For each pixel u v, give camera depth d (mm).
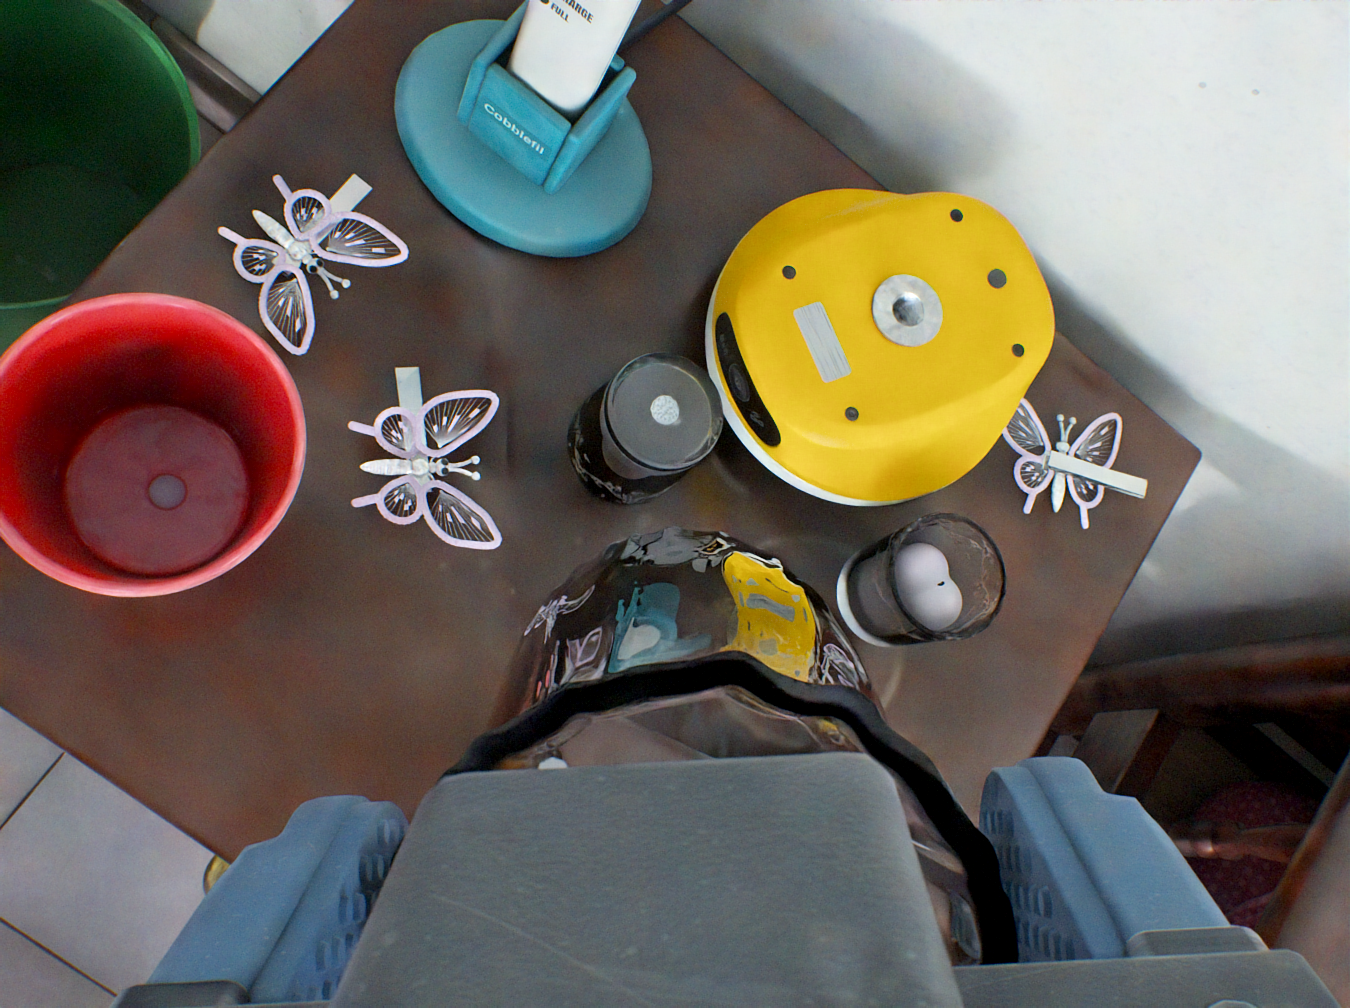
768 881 76
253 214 591
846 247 596
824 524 655
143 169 1121
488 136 609
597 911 74
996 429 633
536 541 611
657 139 665
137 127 1062
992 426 629
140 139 1076
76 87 1043
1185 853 817
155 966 1074
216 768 555
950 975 69
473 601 598
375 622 584
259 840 555
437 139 613
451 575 597
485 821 85
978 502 683
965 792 652
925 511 673
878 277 597
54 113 1081
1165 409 775
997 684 668
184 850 1095
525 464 616
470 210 616
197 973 122
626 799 87
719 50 685
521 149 602
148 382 546
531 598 606
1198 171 616
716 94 679
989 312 608
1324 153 569
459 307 620
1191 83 579
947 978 68
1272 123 572
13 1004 1040
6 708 537
